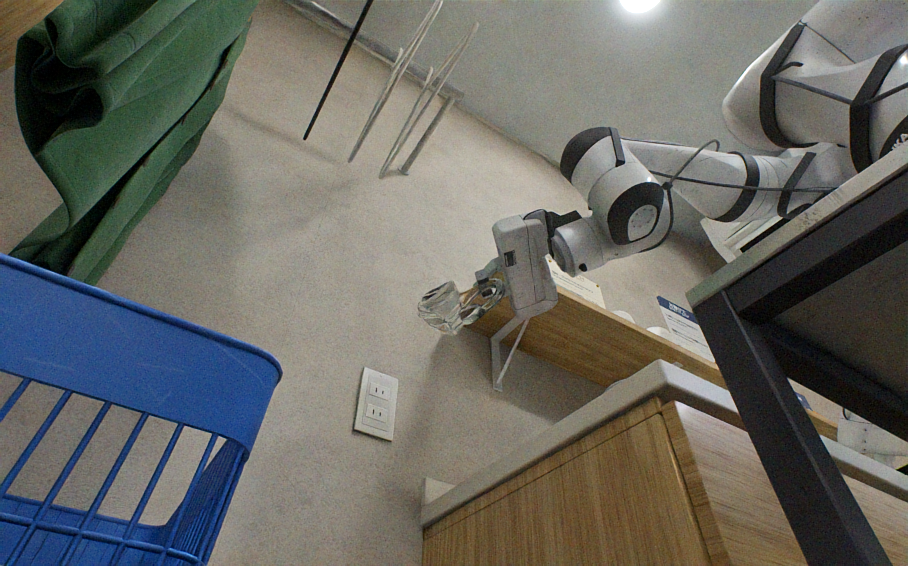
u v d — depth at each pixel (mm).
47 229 546
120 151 546
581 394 1167
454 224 1339
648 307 1639
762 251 338
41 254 573
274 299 880
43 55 389
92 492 578
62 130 427
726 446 466
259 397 280
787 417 282
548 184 1844
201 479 407
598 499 494
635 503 456
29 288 246
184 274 818
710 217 840
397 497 769
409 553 725
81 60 385
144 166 675
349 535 697
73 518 478
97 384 238
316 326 891
